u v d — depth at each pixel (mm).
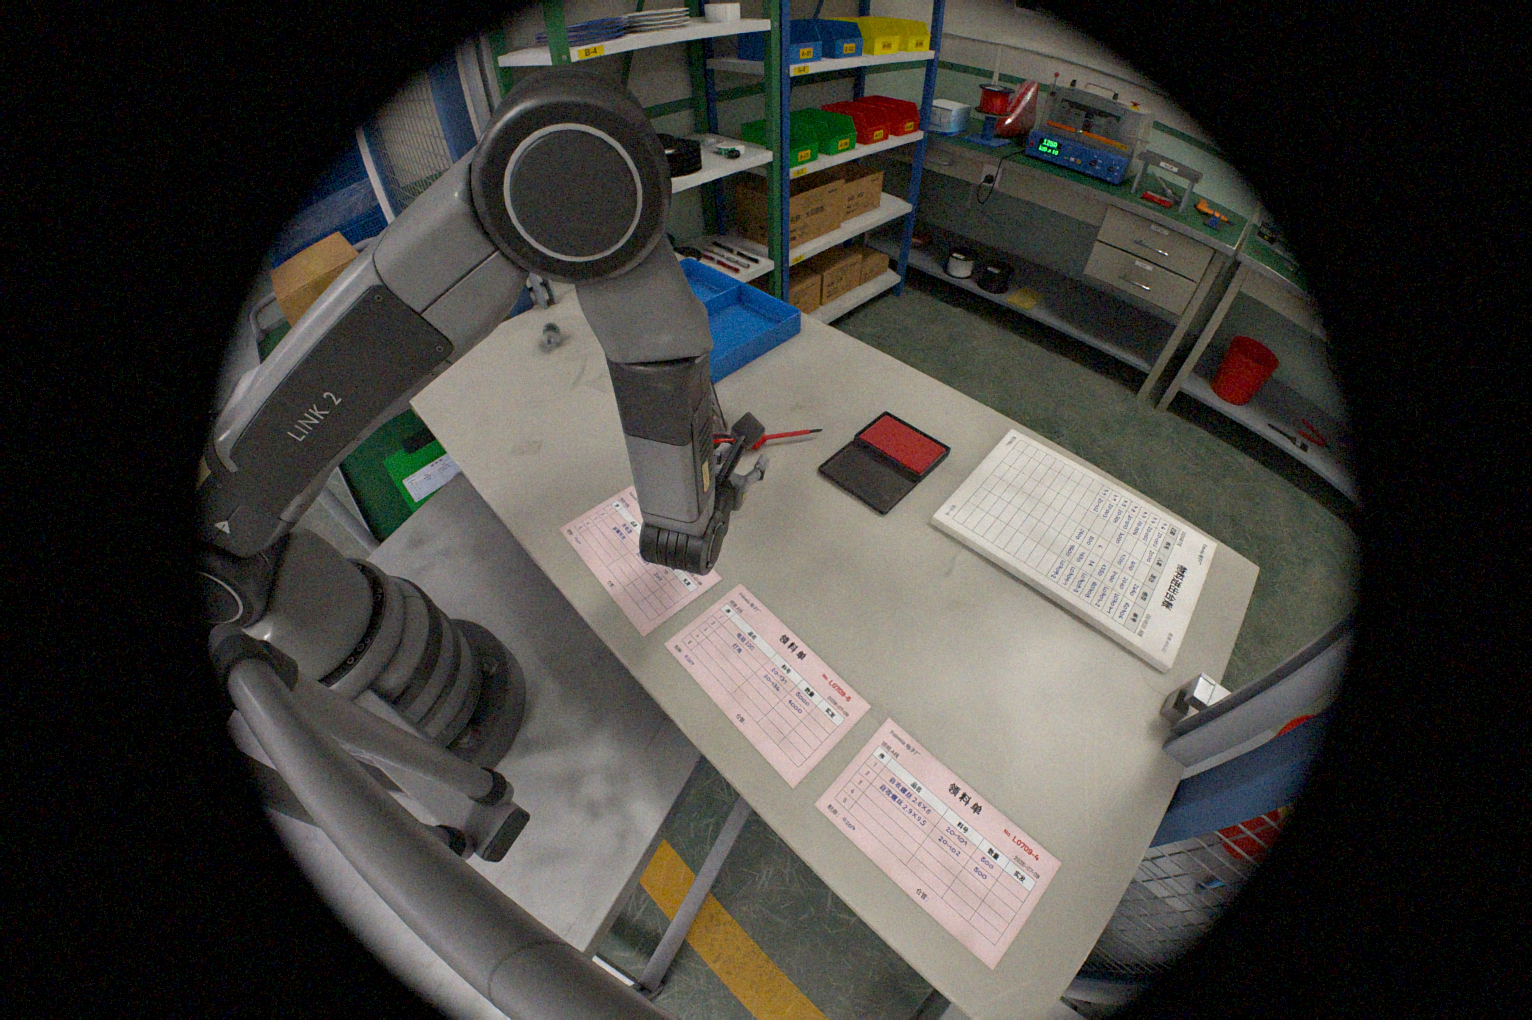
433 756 257
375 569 424
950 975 349
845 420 724
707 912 1084
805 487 648
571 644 618
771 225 1762
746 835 1185
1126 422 2067
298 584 337
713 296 928
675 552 416
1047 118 1866
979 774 441
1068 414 2092
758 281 2208
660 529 416
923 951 360
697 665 505
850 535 601
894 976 1002
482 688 537
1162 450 1967
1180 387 1996
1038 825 413
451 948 81
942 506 611
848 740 462
